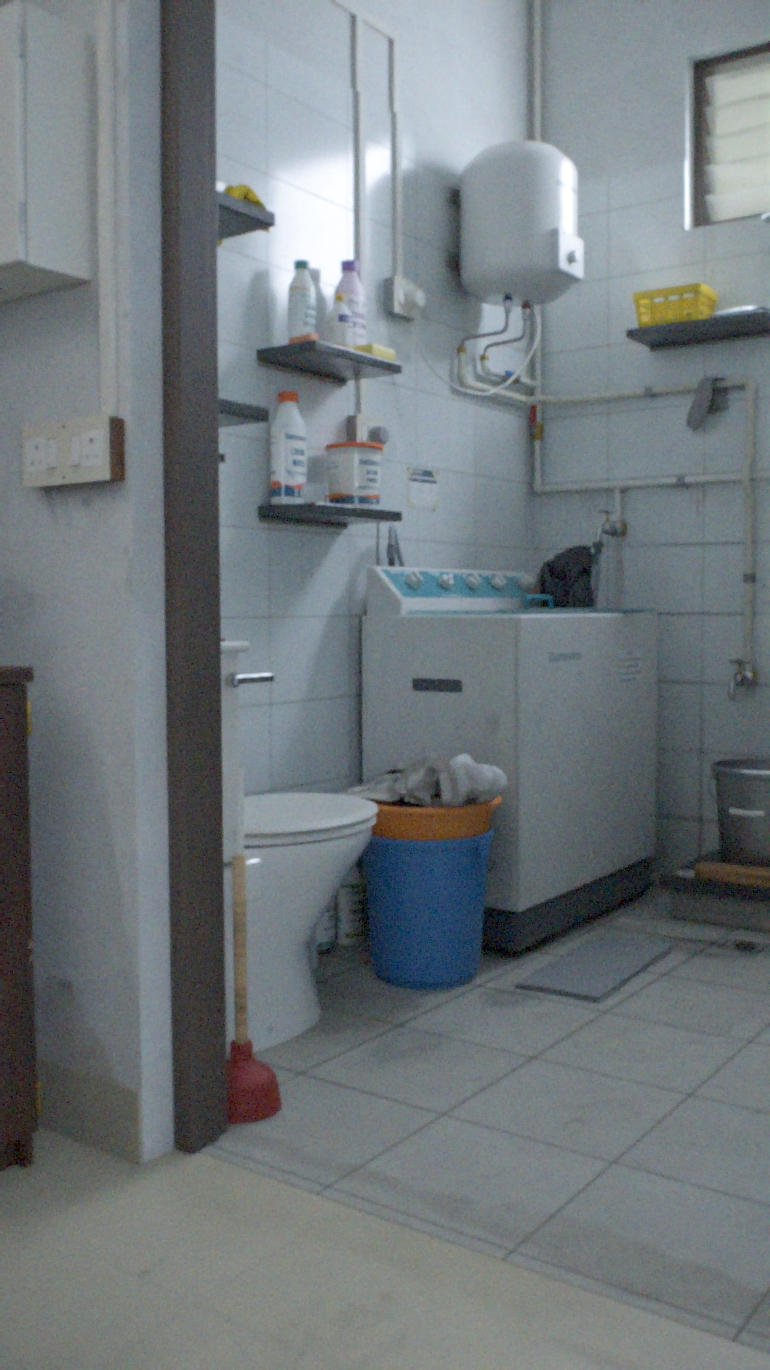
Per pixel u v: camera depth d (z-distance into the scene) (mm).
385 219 3071
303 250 2811
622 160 3533
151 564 1751
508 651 2737
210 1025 1823
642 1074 2102
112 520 1743
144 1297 1421
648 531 3536
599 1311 1390
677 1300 1407
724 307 3370
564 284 3232
